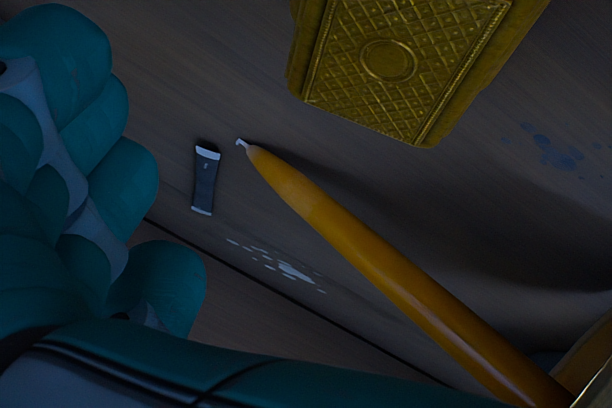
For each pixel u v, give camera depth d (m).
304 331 0.673
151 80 0.399
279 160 0.416
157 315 0.202
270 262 0.603
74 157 0.176
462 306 0.393
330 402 0.073
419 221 0.440
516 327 0.541
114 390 0.078
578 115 0.301
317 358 0.677
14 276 0.098
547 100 0.300
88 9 0.358
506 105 0.312
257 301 0.652
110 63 0.158
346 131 0.376
